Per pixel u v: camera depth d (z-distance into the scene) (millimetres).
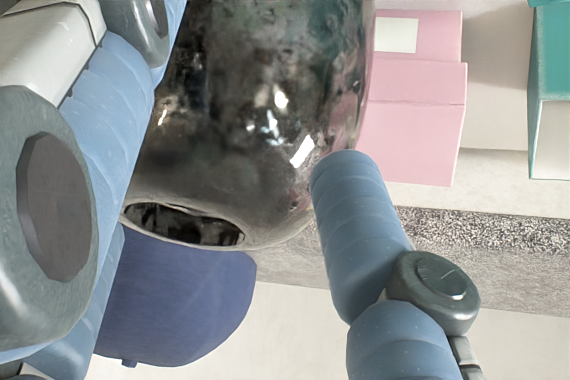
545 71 252
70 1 60
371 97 268
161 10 74
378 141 298
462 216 399
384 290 99
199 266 462
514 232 387
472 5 283
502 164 423
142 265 451
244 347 1482
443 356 84
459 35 280
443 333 90
